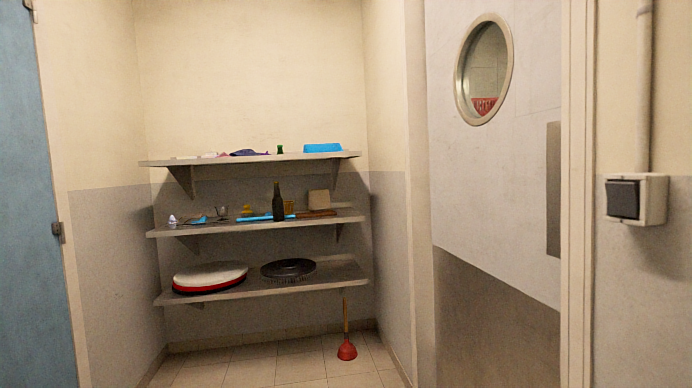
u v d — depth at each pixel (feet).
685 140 1.446
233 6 7.011
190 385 6.213
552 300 2.605
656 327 1.617
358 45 7.451
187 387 6.159
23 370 3.597
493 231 3.335
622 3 1.677
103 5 5.667
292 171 7.454
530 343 2.888
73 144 4.658
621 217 1.628
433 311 5.106
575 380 2.101
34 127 3.974
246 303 7.533
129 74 6.430
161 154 7.031
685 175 1.455
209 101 7.088
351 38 7.416
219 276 6.208
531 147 2.725
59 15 4.544
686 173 1.451
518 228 2.953
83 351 4.553
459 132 3.885
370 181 7.605
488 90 7.980
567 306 2.126
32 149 3.921
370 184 7.625
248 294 6.022
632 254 1.710
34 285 3.819
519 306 3.003
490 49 7.908
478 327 3.739
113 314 5.360
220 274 6.329
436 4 4.256
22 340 3.609
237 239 7.395
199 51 6.983
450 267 4.343
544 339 2.716
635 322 1.718
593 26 1.821
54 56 4.394
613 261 1.817
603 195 1.707
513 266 3.057
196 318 7.398
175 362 7.009
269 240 7.499
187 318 7.370
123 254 5.782
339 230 7.086
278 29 7.178
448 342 4.555
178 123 7.032
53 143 4.244
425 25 4.633
